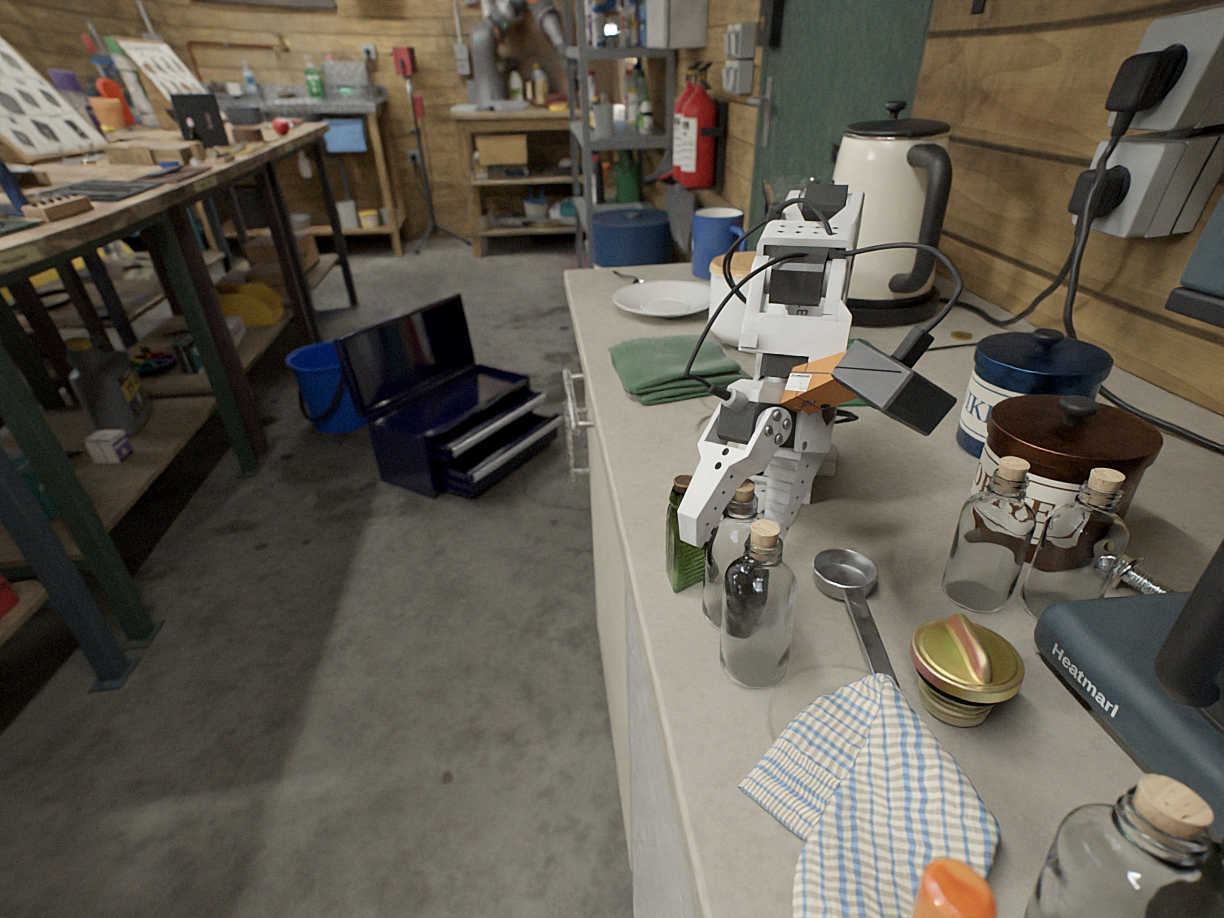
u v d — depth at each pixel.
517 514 2.143
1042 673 0.411
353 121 4.406
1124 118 0.657
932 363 0.797
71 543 1.619
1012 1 0.902
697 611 0.457
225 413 2.271
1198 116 0.634
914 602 0.462
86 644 1.563
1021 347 0.595
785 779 0.349
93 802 1.379
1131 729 0.354
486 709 1.516
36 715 1.560
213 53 4.598
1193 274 0.308
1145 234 0.681
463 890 1.203
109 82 3.102
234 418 2.283
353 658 1.655
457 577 1.893
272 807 1.344
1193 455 0.613
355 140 4.438
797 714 0.387
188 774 1.413
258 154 2.574
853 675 0.410
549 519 2.116
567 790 1.350
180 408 2.207
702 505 0.389
